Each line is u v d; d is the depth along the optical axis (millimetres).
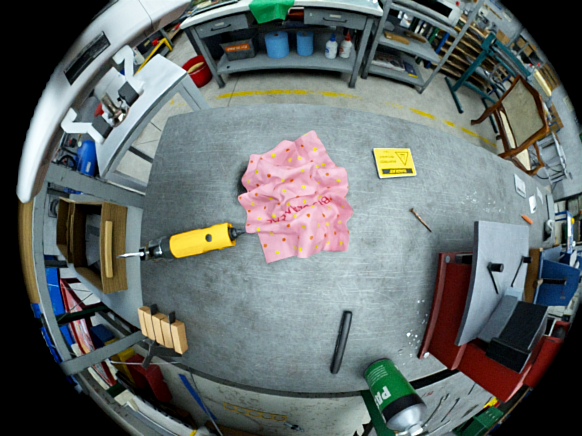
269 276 309
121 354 240
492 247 193
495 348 111
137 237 367
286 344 292
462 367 164
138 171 1235
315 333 295
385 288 305
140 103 360
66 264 342
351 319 288
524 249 189
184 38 1533
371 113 348
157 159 340
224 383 305
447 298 268
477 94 1372
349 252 314
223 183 330
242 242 316
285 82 1316
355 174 330
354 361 285
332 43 976
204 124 348
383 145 338
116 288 300
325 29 1210
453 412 220
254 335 294
